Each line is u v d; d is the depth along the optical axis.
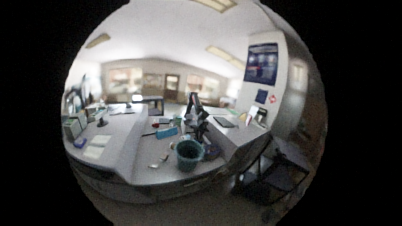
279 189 0.304
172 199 0.699
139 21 0.583
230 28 0.885
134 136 0.435
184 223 0.391
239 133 0.592
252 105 1.175
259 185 0.748
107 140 0.246
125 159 0.261
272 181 0.440
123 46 1.456
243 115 0.966
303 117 0.723
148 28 0.964
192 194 0.820
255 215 0.331
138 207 0.422
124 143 0.284
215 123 0.706
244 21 0.523
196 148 0.454
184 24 0.996
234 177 1.128
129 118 0.501
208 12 0.560
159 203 0.594
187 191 0.794
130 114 0.565
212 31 1.161
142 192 0.327
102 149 0.189
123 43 1.261
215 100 6.912
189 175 0.379
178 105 5.192
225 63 3.149
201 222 0.419
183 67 4.638
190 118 0.824
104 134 0.267
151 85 4.375
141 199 0.379
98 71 1.935
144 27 0.875
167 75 4.506
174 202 0.663
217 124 0.692
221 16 0.602
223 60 2.863
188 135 0.681
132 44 1.555
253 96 1.165
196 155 0.456
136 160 0.375
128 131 0.367
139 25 0.728
